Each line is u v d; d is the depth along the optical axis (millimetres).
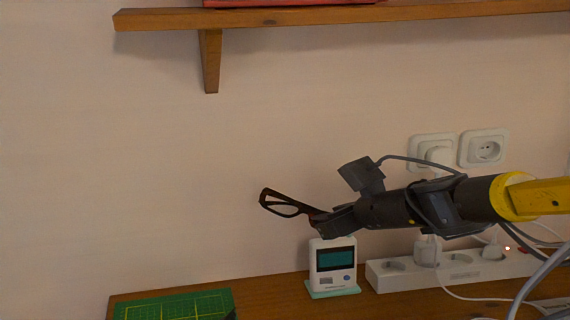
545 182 458
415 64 815
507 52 837
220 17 567
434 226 580
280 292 877
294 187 868
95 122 757
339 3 633
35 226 809
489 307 831
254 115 799
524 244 535
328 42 773
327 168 864
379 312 821
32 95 726
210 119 788
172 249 873
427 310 824
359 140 853
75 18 695
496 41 825
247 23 575
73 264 849
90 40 709
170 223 851
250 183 848
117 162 789
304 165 854
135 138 779
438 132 875
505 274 899
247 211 870
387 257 970
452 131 879
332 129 835
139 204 826
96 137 767
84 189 798
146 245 860
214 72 694
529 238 521
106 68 728
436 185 563
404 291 874
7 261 825
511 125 897
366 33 779
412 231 955
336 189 885
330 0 629
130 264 870
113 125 764
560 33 841
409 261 894
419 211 588
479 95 861
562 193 442
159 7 704
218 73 699
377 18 601
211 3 613
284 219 891
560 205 446
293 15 581
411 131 865
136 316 823
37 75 716
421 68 820
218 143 808
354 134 847
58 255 837
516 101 879
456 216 552
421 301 847
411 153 874
